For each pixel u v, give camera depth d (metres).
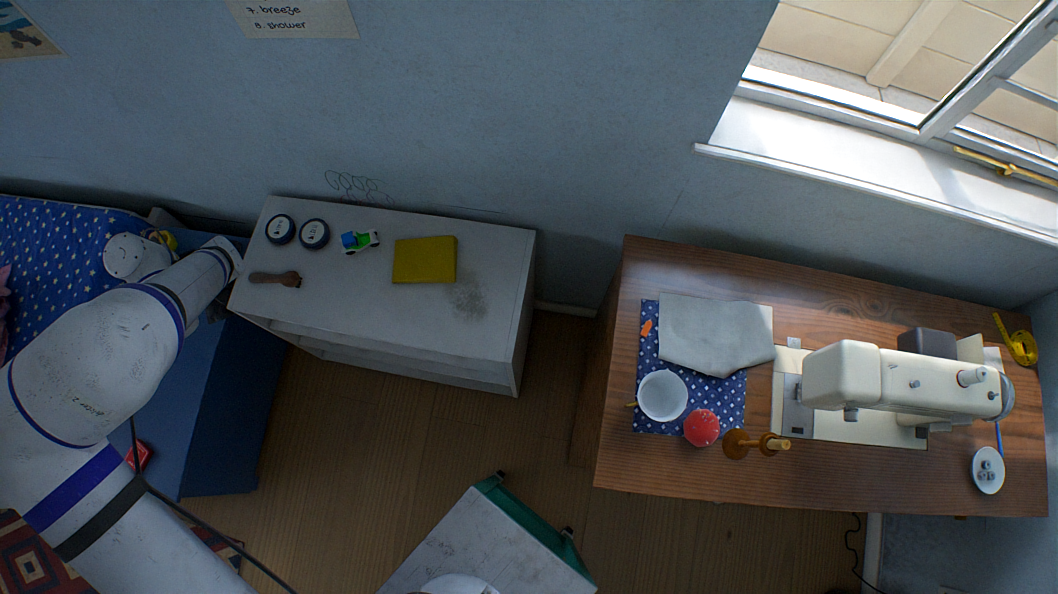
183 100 0.825
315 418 1.581
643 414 0.852
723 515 1.480
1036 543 0.805
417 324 1.053
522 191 1.003
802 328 0.907
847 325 0.909
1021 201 0.731
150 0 0.576
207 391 1.169
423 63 0.682
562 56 0.631
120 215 1.227
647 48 0.589
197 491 1.158
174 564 0.439
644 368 0.879
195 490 1.149
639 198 0.948
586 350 1.599
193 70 0.735
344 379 1.628
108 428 0.413
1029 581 0.792
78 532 0.376
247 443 1.408
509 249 1.111
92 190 1.350
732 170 0.799
